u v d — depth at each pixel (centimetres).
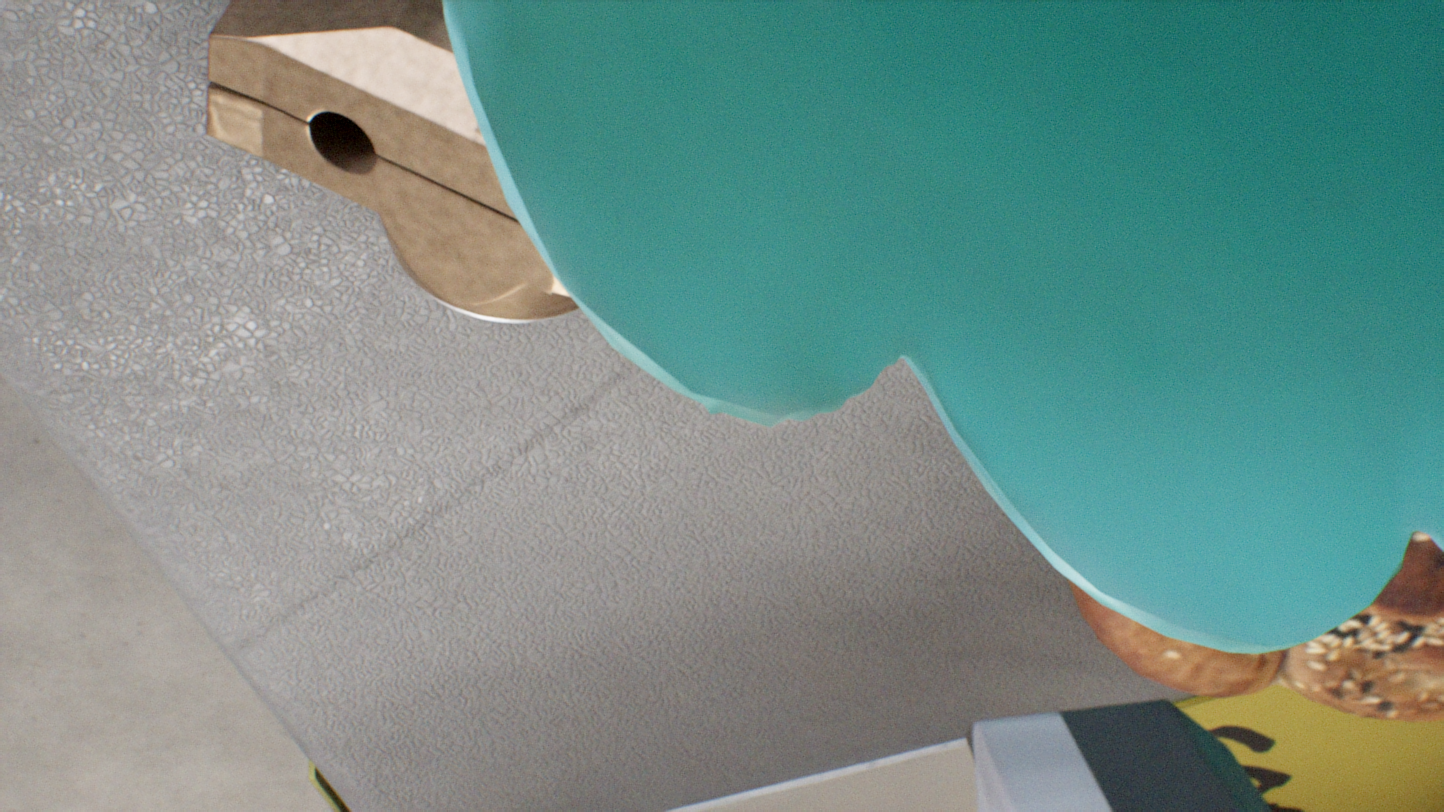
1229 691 30.4
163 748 160.8
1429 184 17.4
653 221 12.0
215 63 24.2
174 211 27.0
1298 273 16.4
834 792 37.4
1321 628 14.2
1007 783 7.8
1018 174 15.4
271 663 33.6
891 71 15.1
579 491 31.4
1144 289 15.5
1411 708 30.5
